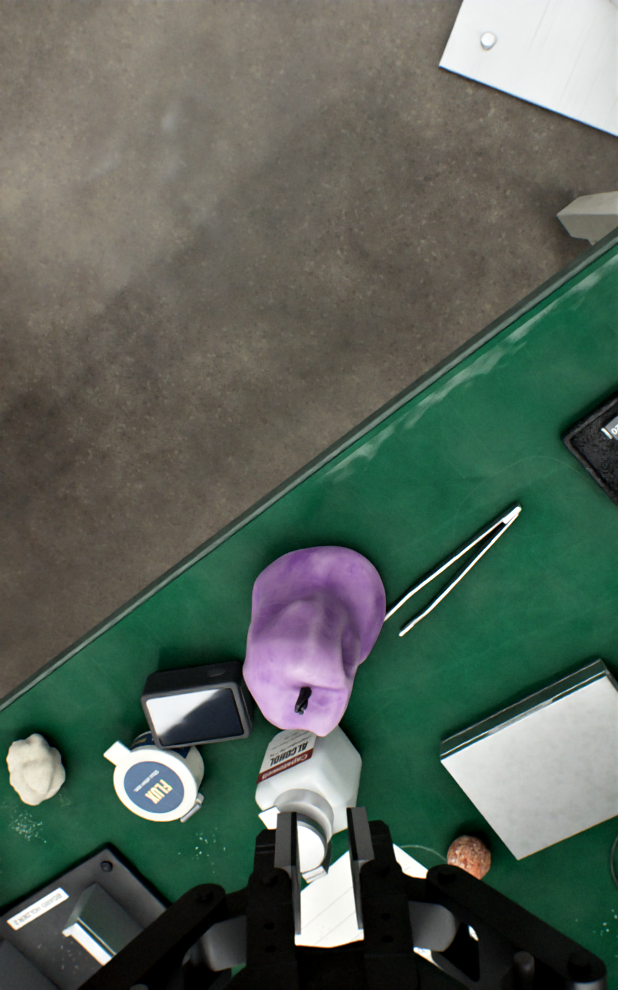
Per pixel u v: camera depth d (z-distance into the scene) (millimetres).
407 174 1169
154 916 667
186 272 1258
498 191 1159
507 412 500
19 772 612
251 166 1194
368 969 180
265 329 1270
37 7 1162
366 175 1177
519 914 208
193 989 216
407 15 1102
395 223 1193
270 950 195
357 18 1112
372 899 211
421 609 552
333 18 1116
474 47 1093
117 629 590
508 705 565
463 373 496
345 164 1176
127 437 1361
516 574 534
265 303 1257
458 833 608
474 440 509
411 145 1155
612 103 1092
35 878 682
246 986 177
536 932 200
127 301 1286
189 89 1171
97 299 1291
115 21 1154
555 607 538
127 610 587
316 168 1183
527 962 190
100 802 645
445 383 500
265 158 1188
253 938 198
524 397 496
